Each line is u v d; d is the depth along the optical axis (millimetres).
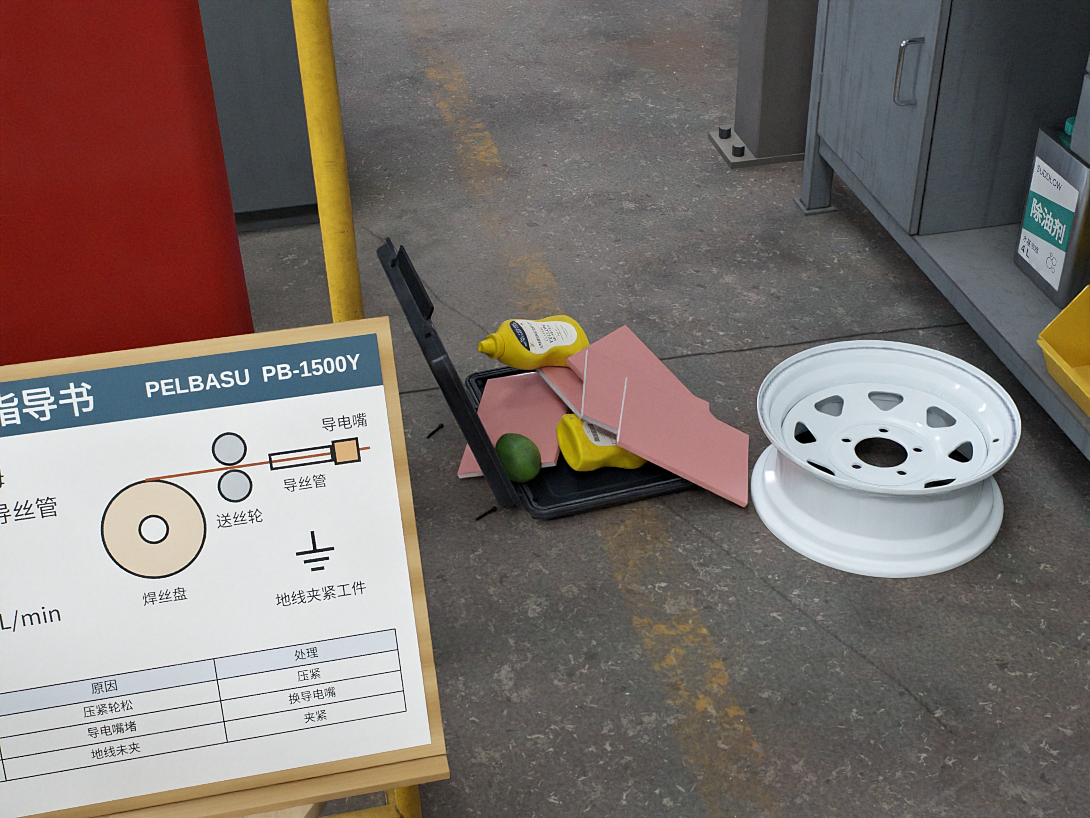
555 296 2735
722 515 2182
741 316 2659
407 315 2083
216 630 970
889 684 1886
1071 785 1741
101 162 999
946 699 1861
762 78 3072
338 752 1001
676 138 3316
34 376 921
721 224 2961
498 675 1915
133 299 1064
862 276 2771
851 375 2268
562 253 2874
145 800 982
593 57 3745
